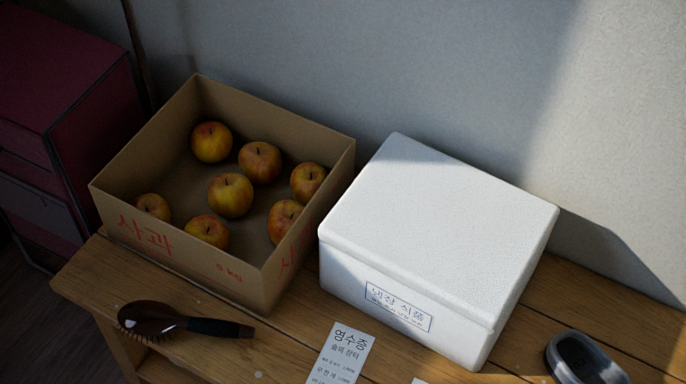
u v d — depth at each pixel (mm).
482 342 1099
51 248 1670
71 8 1576
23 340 1697
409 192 1175
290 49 1306
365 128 1355
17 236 1742
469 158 1268
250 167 1351
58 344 1692
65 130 1287
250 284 1170
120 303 1251
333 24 1208
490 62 1096
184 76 1538
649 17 917
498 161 1237
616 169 1118
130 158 1286
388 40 1170
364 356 1199
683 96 971
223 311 1245
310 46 1274
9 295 1765
